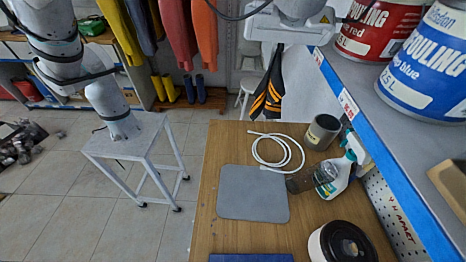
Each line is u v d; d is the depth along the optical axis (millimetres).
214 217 582
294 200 624
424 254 456
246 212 590
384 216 576
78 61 531
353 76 396
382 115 312
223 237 545
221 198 619
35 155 1756
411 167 243
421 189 222
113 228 1344
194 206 1463
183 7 1408
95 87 680
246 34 421
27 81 1961
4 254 1226
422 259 460
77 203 1461
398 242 526
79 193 1516
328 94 948
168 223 1375
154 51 1509
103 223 1366
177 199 1498
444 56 251
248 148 770
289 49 1640
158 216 1407
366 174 658
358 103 333
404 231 508
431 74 269
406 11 348
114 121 787
